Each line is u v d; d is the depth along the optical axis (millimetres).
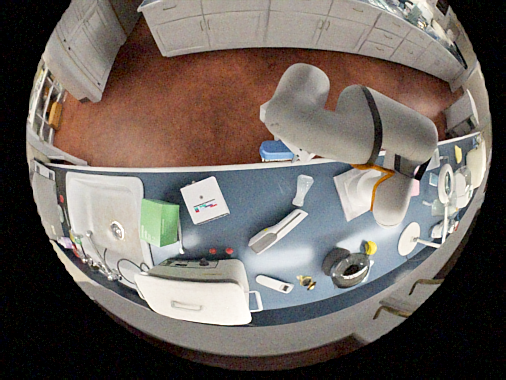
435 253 183
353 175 696
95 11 1013
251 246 570
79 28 844
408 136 216
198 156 1575
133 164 1519
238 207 665
